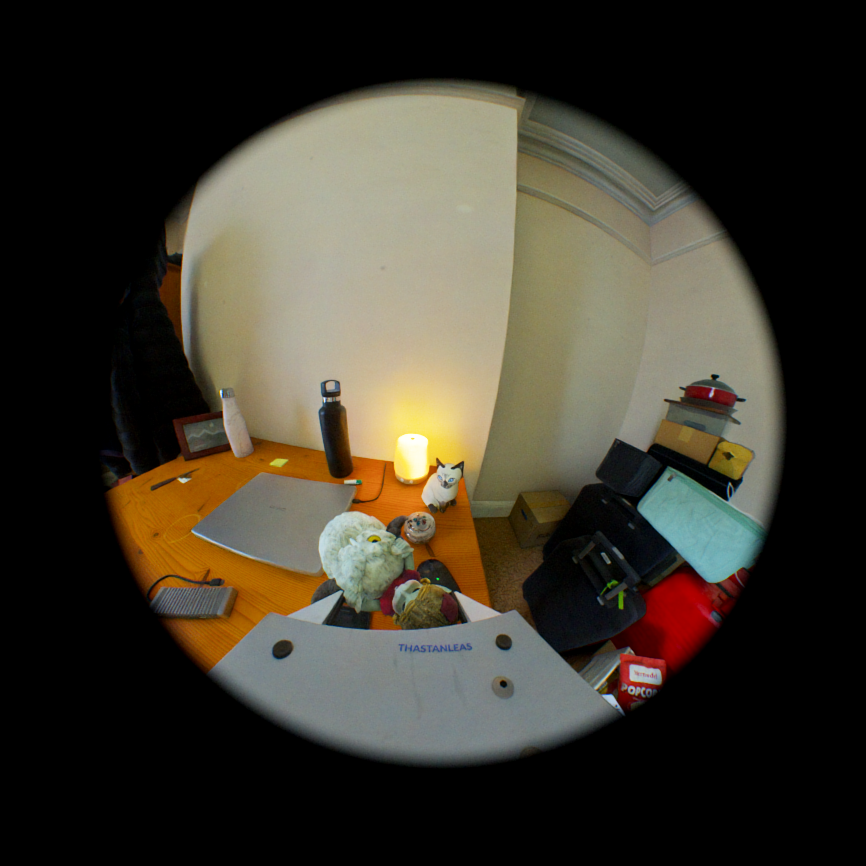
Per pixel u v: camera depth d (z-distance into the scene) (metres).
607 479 0.490
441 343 0.426
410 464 0.397
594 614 0.222
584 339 0.731
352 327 0.399
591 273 0.585
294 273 0.318
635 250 0.464
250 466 0.330
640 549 0.281
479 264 0.346
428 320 0.403
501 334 0.417
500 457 0.980
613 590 0.218
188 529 0.110
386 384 0.461
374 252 0.323
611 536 0.404
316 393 0.460
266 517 0.204
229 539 0.135
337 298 0.365
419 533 0.246
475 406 0.489
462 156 0.193
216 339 0.349
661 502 0.260
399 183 0.235
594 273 0.583
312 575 0.155
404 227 0.299
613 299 0.627
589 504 0.553
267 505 0.228
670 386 0.556
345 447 0.379
